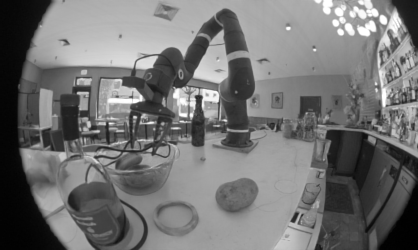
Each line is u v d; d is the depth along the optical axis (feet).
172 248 0.284
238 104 2.158
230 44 1.419
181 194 0.779
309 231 0.779
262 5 4.193
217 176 1.130
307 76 13.782
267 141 2.653
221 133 21.697
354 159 3.846
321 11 3.002
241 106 2.169
